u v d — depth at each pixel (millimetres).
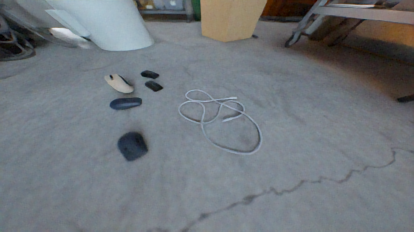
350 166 240
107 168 226
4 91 395
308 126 315
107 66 556
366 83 495
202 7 847
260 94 418
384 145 278
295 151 261
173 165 233
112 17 558
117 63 583
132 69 539
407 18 352
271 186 211
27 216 175
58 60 593
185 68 560
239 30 887
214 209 186
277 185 212
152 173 221
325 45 930
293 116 341
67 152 247
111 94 397
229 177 220
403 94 440
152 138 277
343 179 222
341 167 238
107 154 246
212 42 915
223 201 193
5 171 218
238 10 720
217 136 285
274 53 755
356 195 204
